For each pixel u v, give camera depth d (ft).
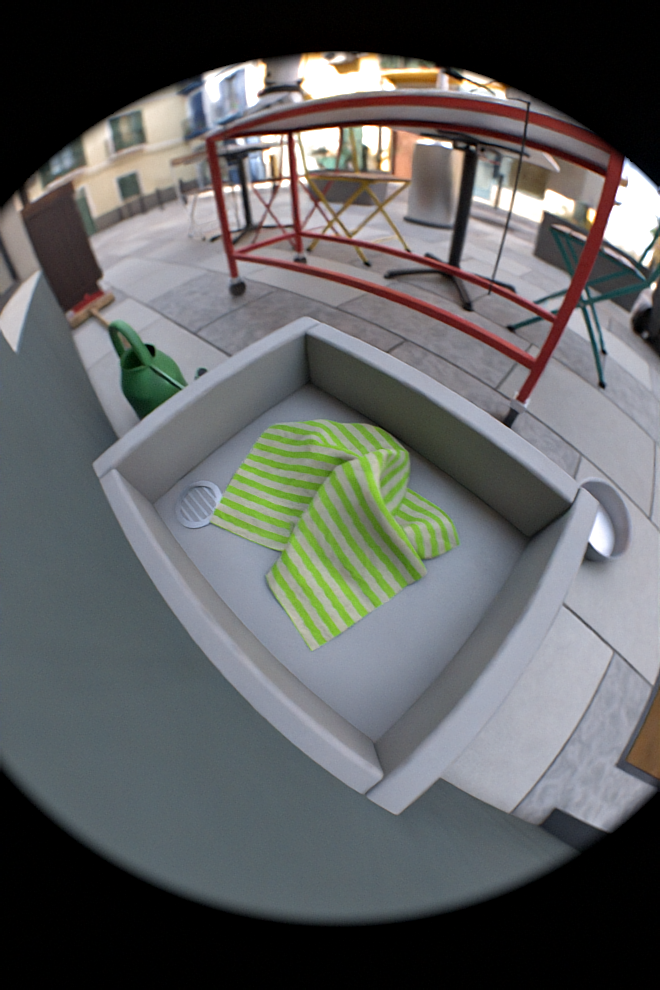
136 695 0.283
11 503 0.283
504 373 2.593
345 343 1.194
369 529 0.994
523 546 1.095
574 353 2.933
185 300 3.550
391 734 0.725
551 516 0.933
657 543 1.675
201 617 0.684
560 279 4.631
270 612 1.000
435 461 1.253
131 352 1.876
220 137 1.369
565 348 2.967
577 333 3.247
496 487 1.074
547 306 3.606
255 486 1.237
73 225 2.984
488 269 4.209
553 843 0.446
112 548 0.615
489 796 0.974
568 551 0.745
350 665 0.910
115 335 1.745
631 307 4.246
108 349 3.084
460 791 0.975
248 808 0.225
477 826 0.523
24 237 2.115
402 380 1.082
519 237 6.763
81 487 0.662
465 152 1.841
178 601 0.701
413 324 2.963
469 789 1.024
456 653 0.913
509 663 0.609
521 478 0.947
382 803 0.445
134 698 0.273
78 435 0.946
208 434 1.233
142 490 1.105
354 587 1.040
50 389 0.837
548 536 0.892
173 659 0.472
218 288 3.654
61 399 0.951
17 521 0.279
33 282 1.828
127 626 0.416
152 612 0.565
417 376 1.090
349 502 1.005
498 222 8.031
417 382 1.072
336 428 1.287
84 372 2.569
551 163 1.388
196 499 1.217
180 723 0.309
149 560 0.753
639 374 2.927
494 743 1.166
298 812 0.276
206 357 2.737
